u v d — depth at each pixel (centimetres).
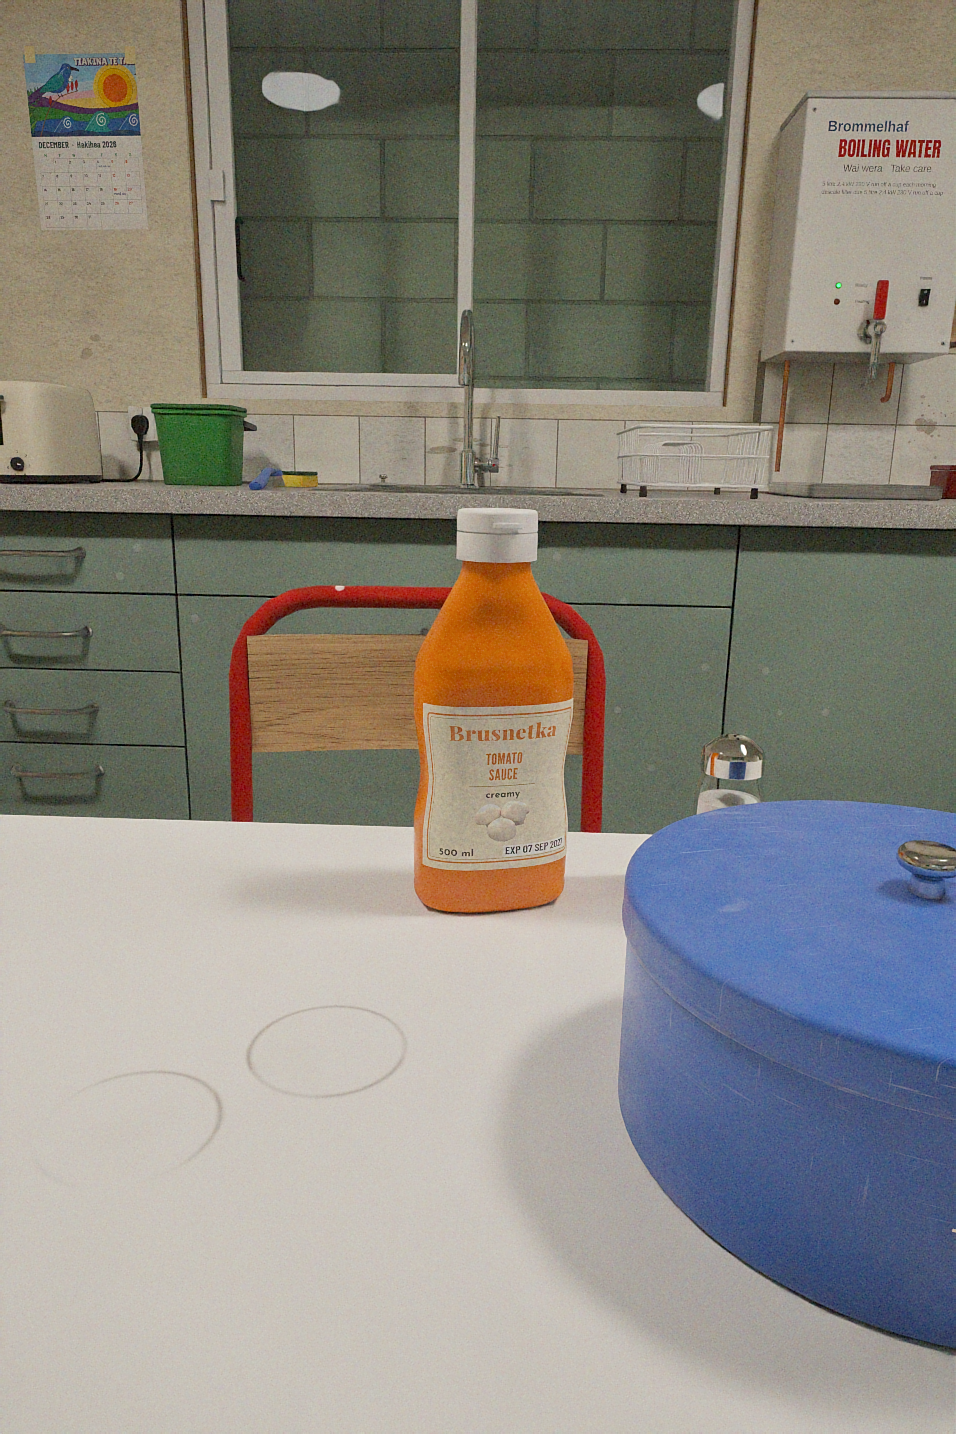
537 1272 27.8
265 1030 39.5
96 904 50.4
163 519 170.9
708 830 37.9
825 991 26.3
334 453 223.2
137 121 207.1
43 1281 27.2
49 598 175.3
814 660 172.9
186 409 195.5
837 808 40.8
